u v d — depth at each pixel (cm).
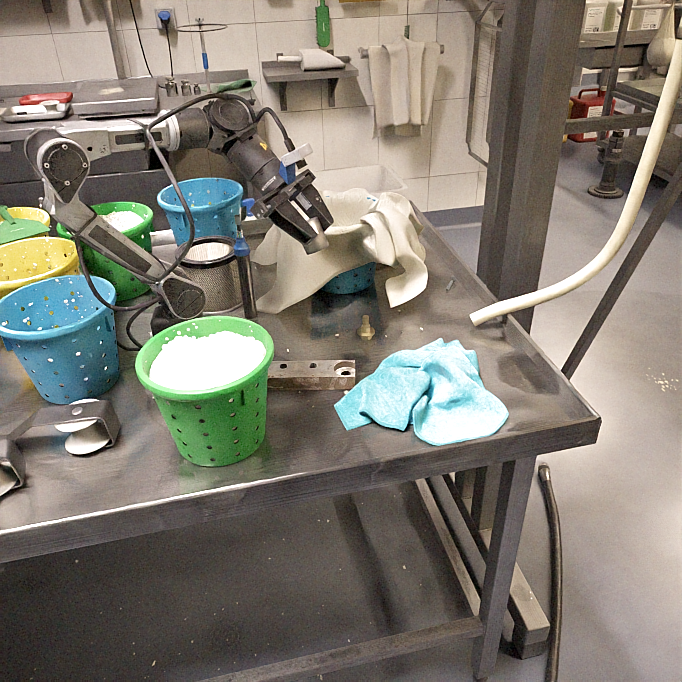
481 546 165.0
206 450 87.0
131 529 82.4
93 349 98.8
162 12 265.5
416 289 121.6
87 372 100.2
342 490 87.6
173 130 89.5
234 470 89.1
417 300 126.9
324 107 309.0
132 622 160.1
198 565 174.0
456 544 177.9
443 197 350.1
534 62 105.4
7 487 86.1
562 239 345.5
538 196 115.4
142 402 102.7
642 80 424.3
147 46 277.5
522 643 147.0
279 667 125.8
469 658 150.3
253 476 88.0
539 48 103.2
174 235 139.7
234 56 287.6
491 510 162.5
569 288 114.0
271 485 83.9
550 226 360.4
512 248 123.1
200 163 309.9
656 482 195.7
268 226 158.1
